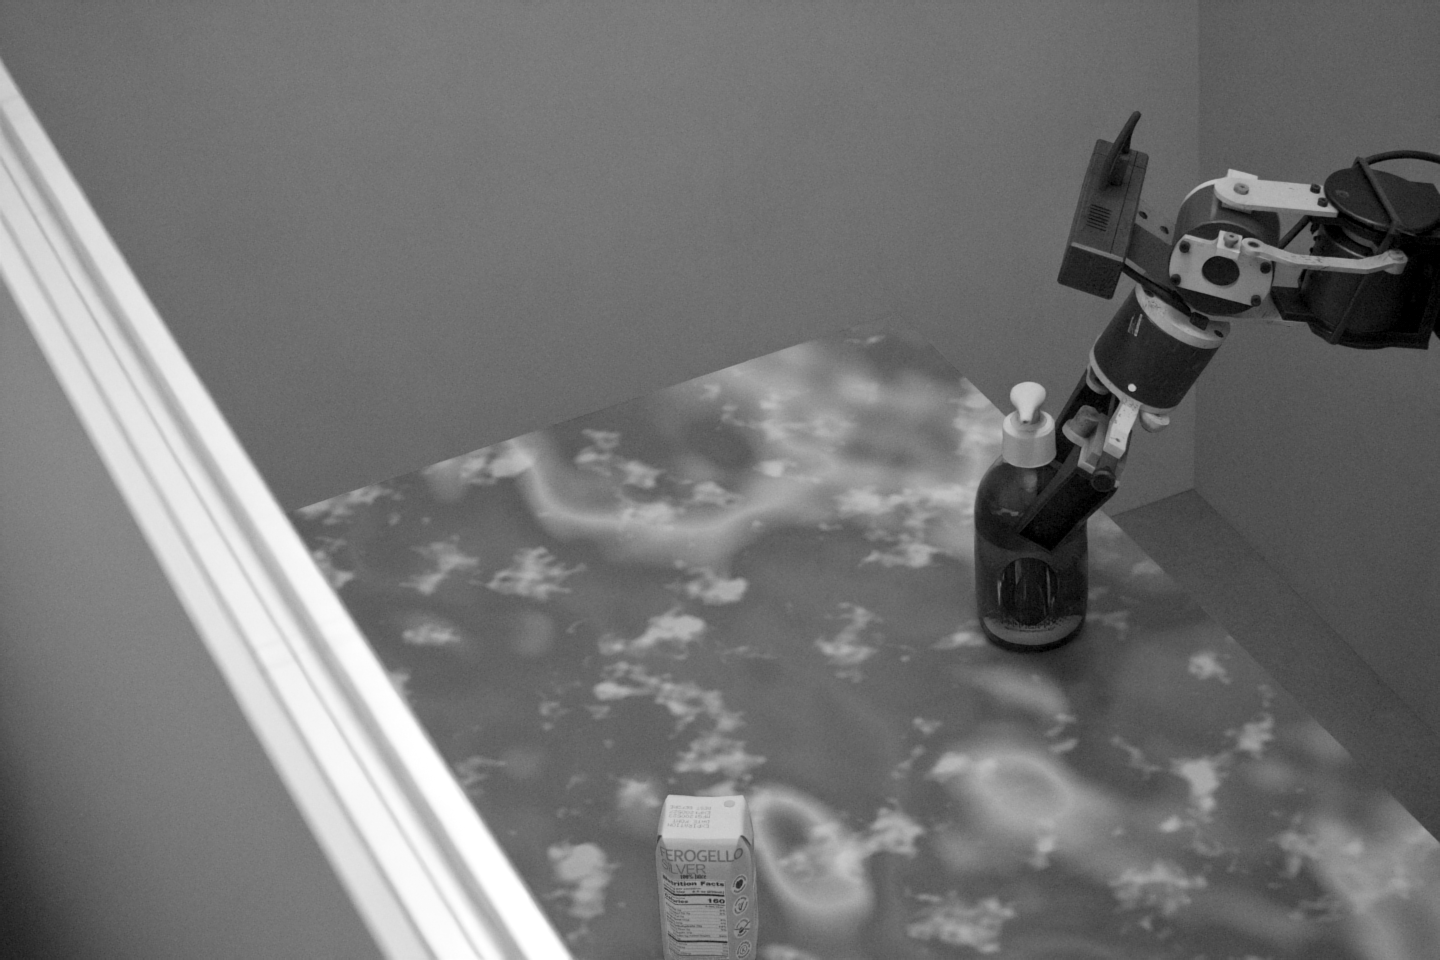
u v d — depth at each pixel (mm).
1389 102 2584
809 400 1990
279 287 2608
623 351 2789
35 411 683
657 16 2622
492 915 493
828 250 2824
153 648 622
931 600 1814
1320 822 1633
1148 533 3117
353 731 538
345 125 2553
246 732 544
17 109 726
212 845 636
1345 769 1666
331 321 2647
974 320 2937
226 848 617
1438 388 2650
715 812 1526
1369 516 2835
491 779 1712
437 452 2763
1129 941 1573
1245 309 1624
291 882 552
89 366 632
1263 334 2929
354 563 1883
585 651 1798
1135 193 1640
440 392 2731
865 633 1794
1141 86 2874
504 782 1709
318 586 565
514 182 2650
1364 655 2923
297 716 535
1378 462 2790
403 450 2747
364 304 2652
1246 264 1606
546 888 1637
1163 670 1746
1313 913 1578
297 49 2498
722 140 2715
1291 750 1682
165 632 599
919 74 2764
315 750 527
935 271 2887
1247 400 3001
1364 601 2893
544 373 2766
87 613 710
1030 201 2890
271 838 557
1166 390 1658
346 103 2543
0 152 719
